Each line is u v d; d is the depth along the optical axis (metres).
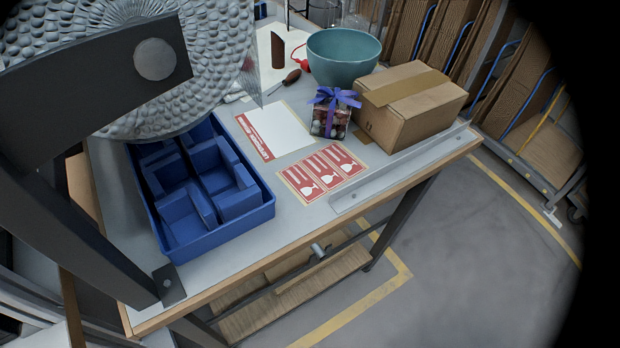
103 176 0.596
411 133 0.562
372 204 0.527
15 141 0.177
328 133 0.617
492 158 1.692
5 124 0.165
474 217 1.453
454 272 1.287
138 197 0.559
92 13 0.190
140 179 0.539
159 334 1.000
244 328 1.038
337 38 0.716
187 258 0.463
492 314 1.160
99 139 0.668
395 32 1.954
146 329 0.417
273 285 0.832
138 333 0.413
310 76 0.779
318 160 0.595
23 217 0.206
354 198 0.532
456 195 1.540
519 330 1.104
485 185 1.572
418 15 1.699
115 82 0.189
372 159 0.592
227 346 0.987
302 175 0.573
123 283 0.348
